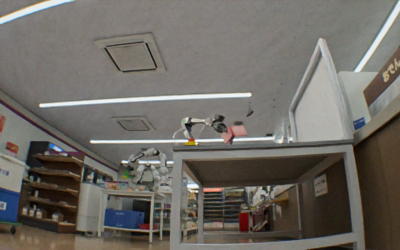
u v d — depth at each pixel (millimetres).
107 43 3142
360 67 3563
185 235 4892
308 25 2880
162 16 2805
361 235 994
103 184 6383
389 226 898
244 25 2950
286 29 2979
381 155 1035
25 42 2992
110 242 2623
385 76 1020
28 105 4928
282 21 2852
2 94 4232
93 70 3799
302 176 2007
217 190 9186
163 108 5133
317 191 1958
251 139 6834
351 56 3388
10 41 2913
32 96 4537
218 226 8457
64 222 3062
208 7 2686
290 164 1617
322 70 1634
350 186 1124
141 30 3014
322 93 1672
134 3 2590
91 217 3413
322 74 1637
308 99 1998
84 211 3291
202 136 6719
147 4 2617
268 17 2805
